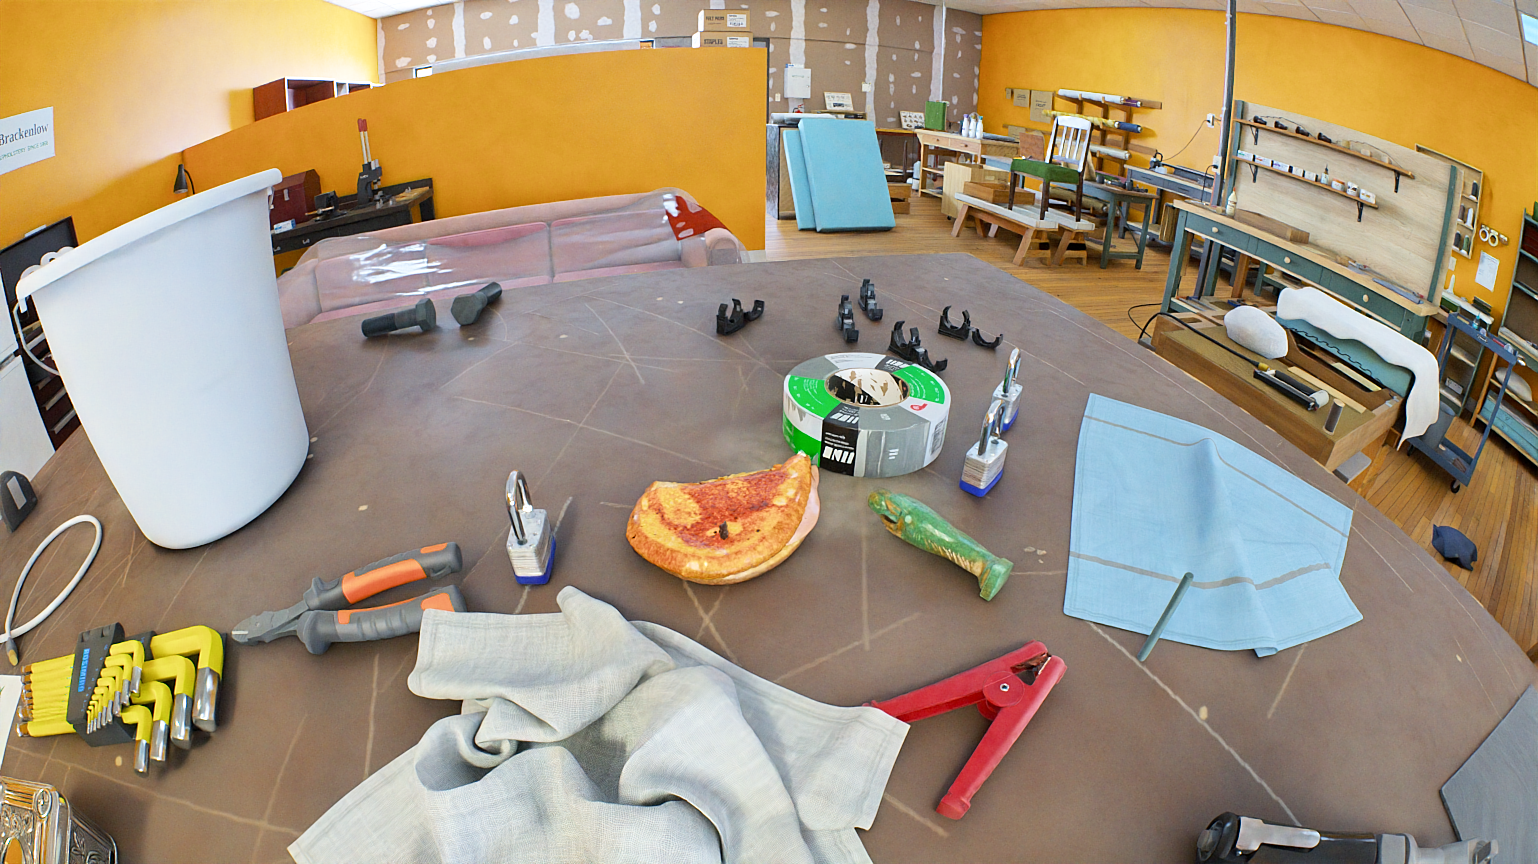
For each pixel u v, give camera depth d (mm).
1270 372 1251
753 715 278
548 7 6507
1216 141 4851
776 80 7979
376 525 391
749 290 873
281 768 199
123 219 1793
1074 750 246
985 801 228
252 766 192
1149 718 254
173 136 2171
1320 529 368
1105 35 5918
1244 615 295
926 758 253
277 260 2979
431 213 3203
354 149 2879
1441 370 1783
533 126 3225
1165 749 234
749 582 367
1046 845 201
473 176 3247
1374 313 1803
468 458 478
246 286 336
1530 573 895
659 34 7164
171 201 2286
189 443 299
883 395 543
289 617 280
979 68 8659
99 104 1320
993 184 5132
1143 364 674
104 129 1432
